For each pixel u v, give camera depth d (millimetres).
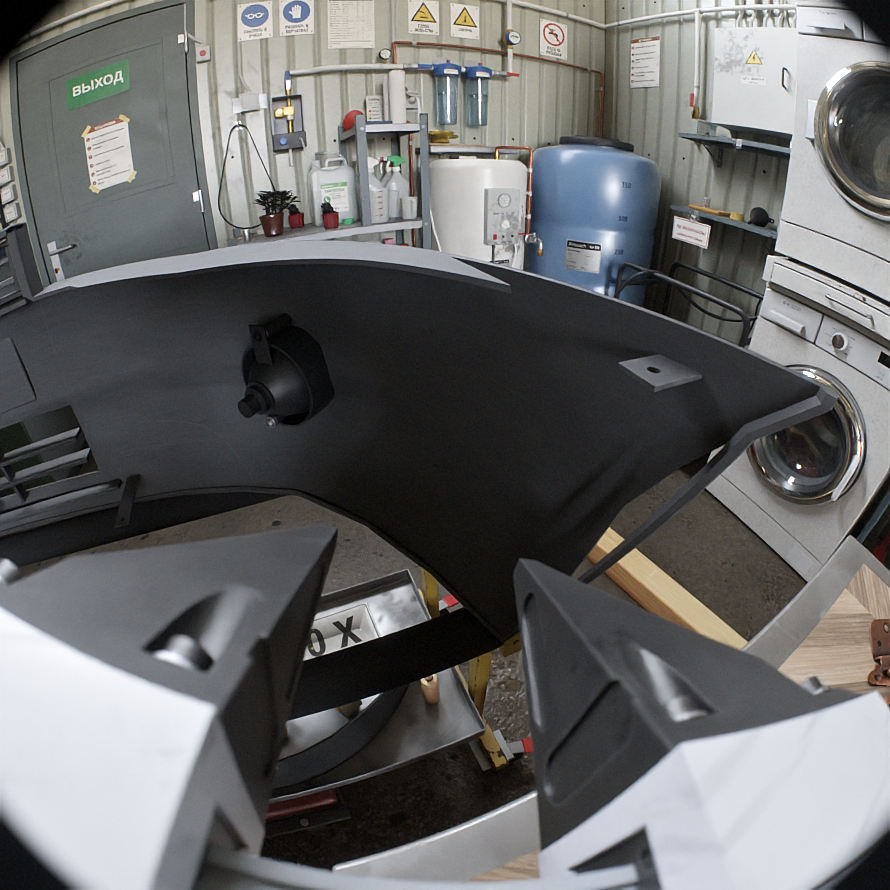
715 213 1449
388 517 476
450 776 783
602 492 243
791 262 946
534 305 227
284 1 1080
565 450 261
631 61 1567
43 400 409
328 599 840
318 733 619
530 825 143
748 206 1407
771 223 1329
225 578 53
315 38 1254
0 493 1241
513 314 245
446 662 378
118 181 1251
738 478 1341
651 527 207
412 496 438
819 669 178
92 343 409
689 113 1447
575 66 1655
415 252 265
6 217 1011
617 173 1501
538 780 55
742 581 1163
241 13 1044
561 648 63
